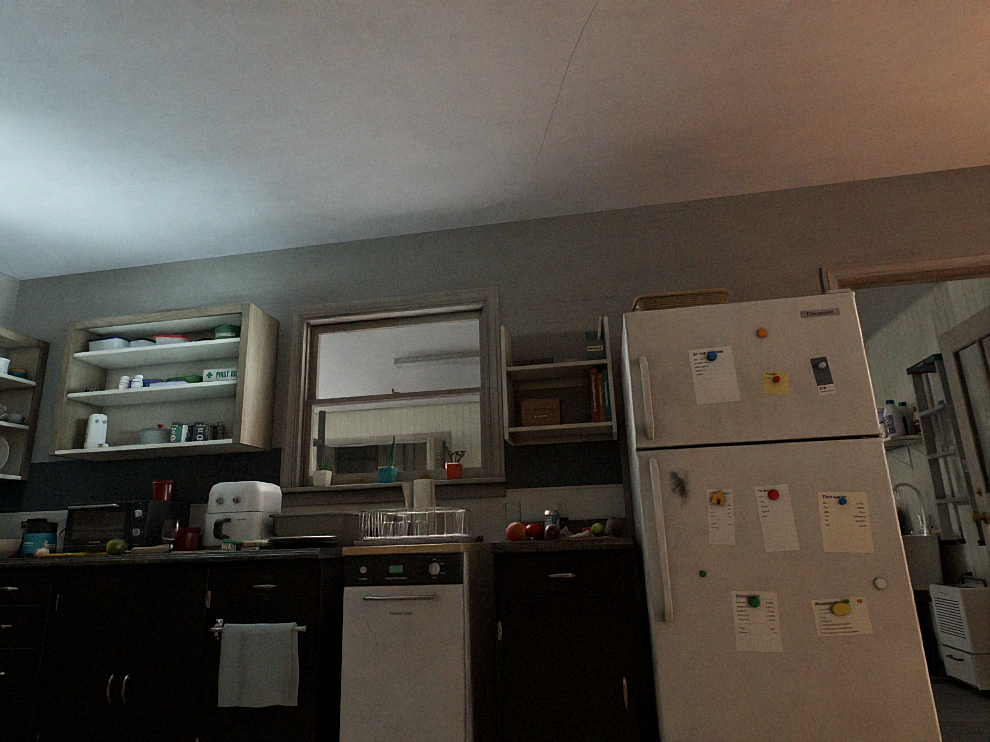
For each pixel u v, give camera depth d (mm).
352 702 2174
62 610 2496
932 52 2192
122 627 2432
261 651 2239
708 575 1927
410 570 2251
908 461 4623
